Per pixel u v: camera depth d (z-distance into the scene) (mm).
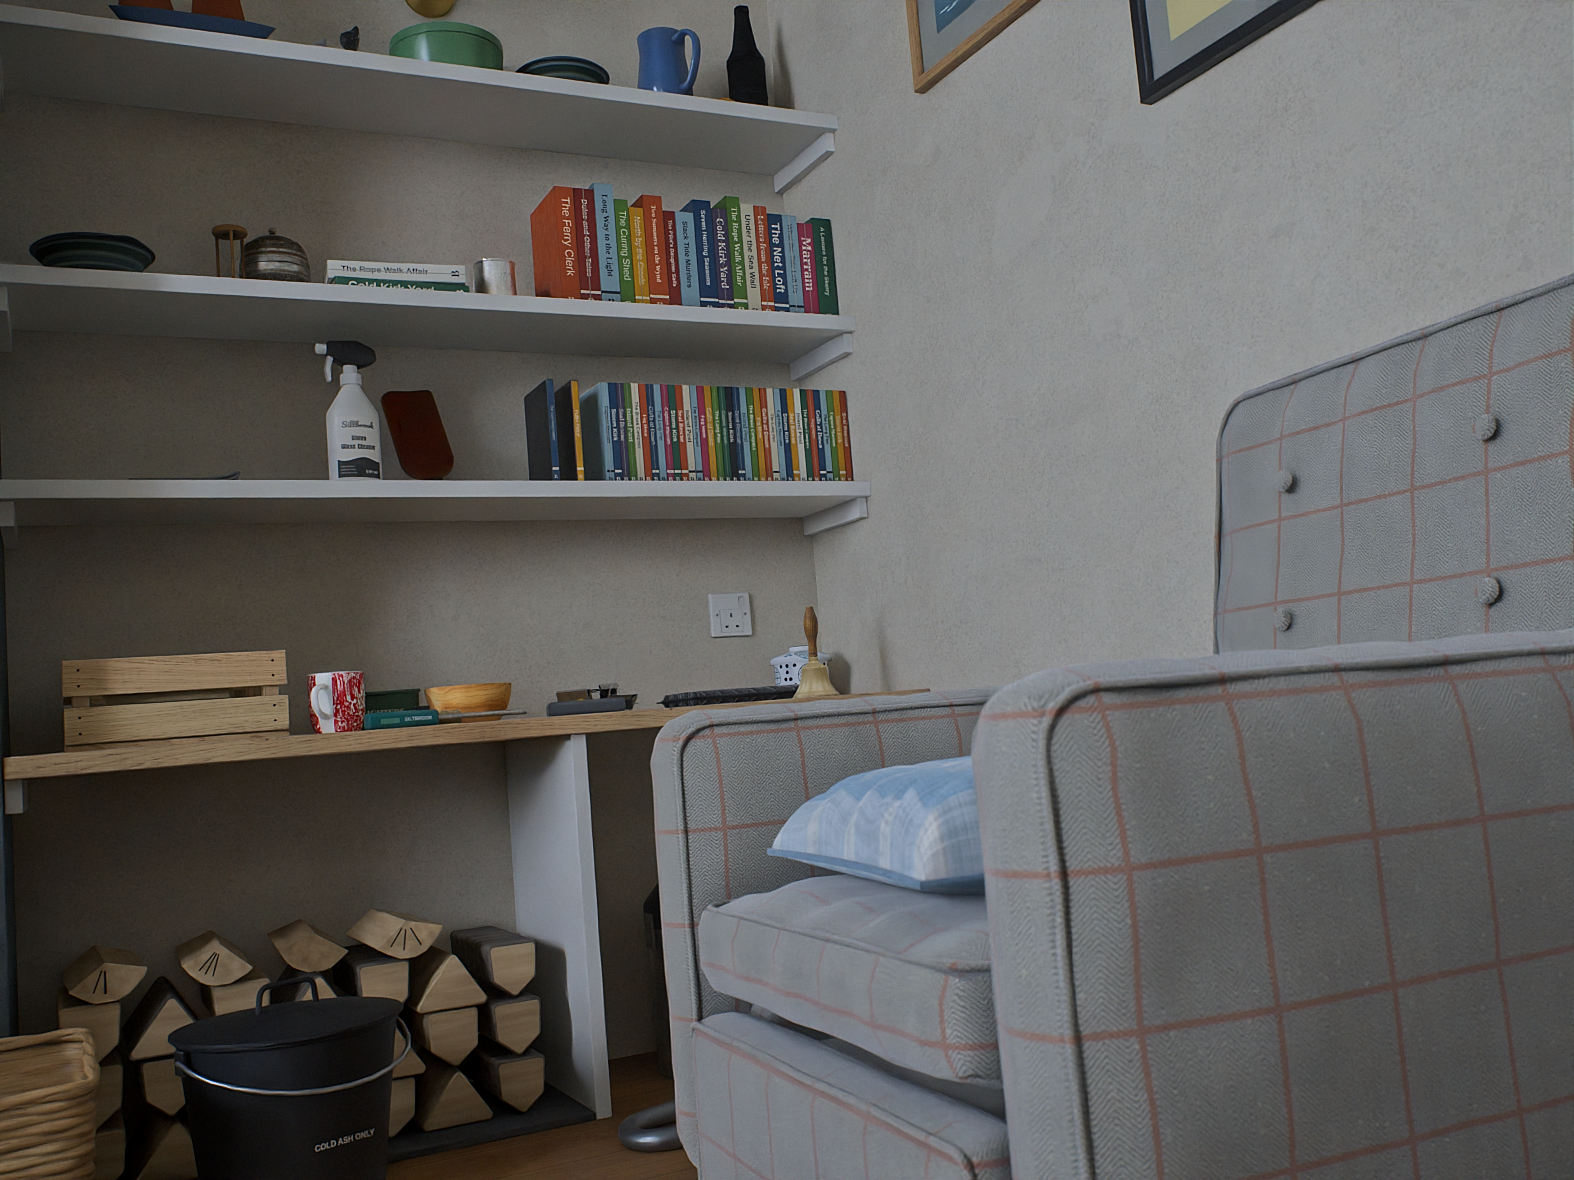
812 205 2895
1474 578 1305
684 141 2788
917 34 2501
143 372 2407
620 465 2564
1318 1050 834
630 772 2702
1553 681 957
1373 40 1670
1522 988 908
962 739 1518
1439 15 1591
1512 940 909
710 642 2808
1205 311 1925
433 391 2623
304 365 2526
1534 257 1498
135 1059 1998
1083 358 2154
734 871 1407
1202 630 1948
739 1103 1222
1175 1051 804
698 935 1319
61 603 2309
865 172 2705
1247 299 1857
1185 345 1960
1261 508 1582
